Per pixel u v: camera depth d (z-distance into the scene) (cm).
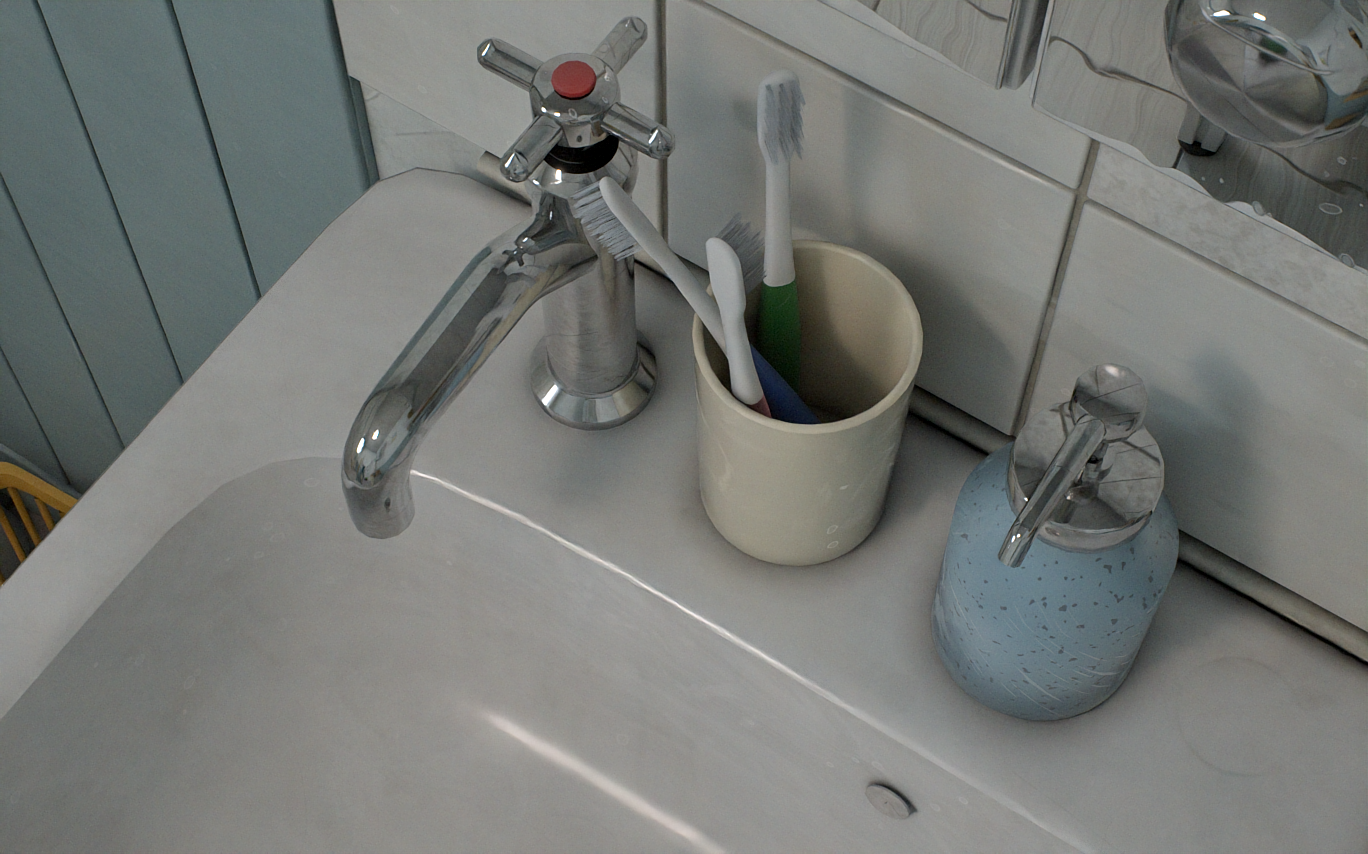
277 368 83.5
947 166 70.1
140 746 84.4
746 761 84.6
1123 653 72.8
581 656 86.2
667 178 80.6
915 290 76.7
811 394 81.1
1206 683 77.2
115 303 126.2
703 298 70.3
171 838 86.6
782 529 76.4
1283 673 77.4
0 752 77.7
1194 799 75.1
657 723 86.5
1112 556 68.8
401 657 90.6
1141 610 70.0
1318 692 77.0
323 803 89.0
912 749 76.4
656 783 88.5
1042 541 67.8
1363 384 66.4
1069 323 72.8
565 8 75.7
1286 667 77.5
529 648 87.8
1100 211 67.4
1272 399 69.6
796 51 70.4
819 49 69.3
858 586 79.0
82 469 157.9
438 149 91.3
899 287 72.6
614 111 67.8
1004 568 69.7
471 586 86.5
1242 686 77.1
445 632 89.5
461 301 69.5
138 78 100.6
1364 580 74.4
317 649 89.7
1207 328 68.7
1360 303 63.6
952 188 70.8
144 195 111.1
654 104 77.2
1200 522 77.5
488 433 82.1
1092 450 63.3
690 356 83.7
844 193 74.6
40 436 157.5
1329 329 65.4
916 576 79.2
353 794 89.3
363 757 89.9
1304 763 75.7
